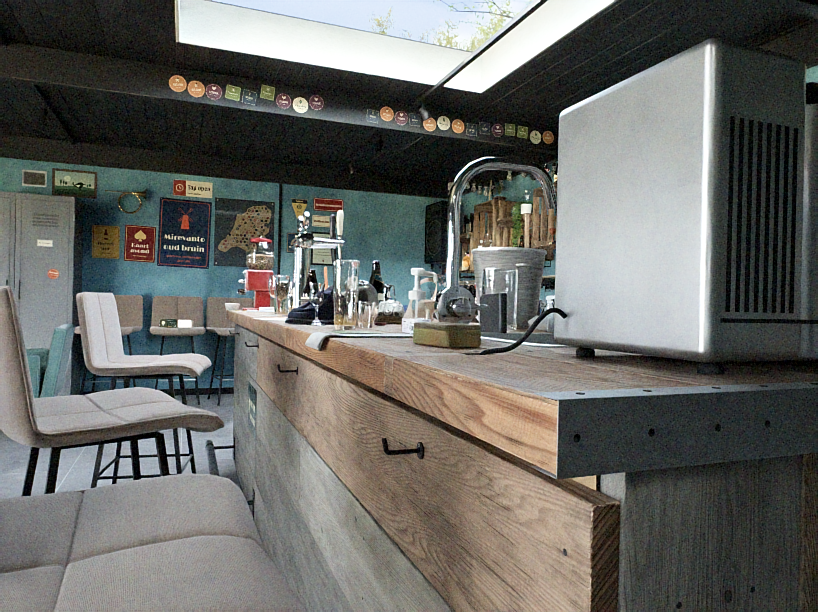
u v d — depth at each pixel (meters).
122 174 5.859
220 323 5.912
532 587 0.497
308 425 1.381
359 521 0.972
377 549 0.881
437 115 4.440
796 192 0.569
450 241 0.994
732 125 0.538
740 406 0.438
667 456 0.413
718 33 3.148
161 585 0.573
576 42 3.294
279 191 6.402
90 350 2.422
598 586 0.431
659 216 0.588
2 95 4.392
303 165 6.443
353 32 3.757
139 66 3.700
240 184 6.268
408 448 0.773
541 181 1.062
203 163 6.085
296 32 3.627
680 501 0.459
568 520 0.453
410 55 3.899
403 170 6.573
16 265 5.110
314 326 1.426
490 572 0.564
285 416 1.697
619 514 0.438
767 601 0.494
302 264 2.783
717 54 0.534
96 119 4.936
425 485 0.717
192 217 6.094
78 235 5.486
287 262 6.457
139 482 0.886
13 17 3.150
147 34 3.317
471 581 0.600
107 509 0.789
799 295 0.575
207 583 0.574
